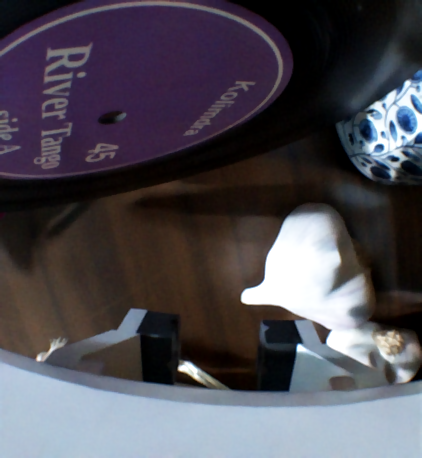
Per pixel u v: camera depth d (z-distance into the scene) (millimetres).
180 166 142
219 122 102
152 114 84
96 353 72
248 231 191
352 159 200
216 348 192
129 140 97
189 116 91
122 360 80
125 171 128
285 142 142
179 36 53
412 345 188
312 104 102
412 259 242
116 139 93
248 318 197
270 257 177
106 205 164
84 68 53
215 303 189
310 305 160
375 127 166
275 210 196
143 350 86
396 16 52
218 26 52
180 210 177
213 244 185
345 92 95
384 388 52
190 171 155
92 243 164
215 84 75
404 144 154
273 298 177
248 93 85
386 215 227
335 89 92
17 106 56
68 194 135
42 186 113
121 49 52
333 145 206
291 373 87
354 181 214
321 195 205
